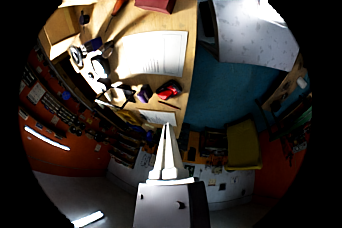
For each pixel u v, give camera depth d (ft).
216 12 0.244
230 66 2.290
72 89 2.300
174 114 1.486
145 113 1.784
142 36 0.502
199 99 4.507
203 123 6.788
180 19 0.336
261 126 4.287
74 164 2.632
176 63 0.683
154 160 6.765
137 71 0.869
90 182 3.057
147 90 0.999
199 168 6.177
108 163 6.814
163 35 0.476
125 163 6.272
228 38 0.400
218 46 0.521
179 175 0.175
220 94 3.671
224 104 4.137
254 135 2.803
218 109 4.683
